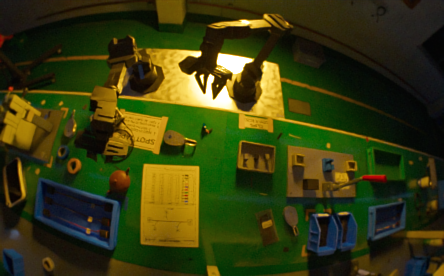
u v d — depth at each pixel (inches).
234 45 75.28
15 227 16.49
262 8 66.28
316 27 69.34
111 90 14.64
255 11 68.49
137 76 31.67
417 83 74.76
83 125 24.76
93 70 62.79
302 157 26.60
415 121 86.13
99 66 63.72
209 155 26.07
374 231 23.16
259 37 79.64
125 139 25.09
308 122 67.42
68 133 23.09
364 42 67.23
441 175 34.73
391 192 28.37
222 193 24.60
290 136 28.79
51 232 18.47
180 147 25.88
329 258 22.88
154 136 25.85
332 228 22.92
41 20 60.17
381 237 22.87
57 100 25.32
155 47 69.75
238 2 65.07
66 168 22.22
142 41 70.23
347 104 74.63
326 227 23.71
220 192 24.61
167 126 26.61
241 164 25.93
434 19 30.12
